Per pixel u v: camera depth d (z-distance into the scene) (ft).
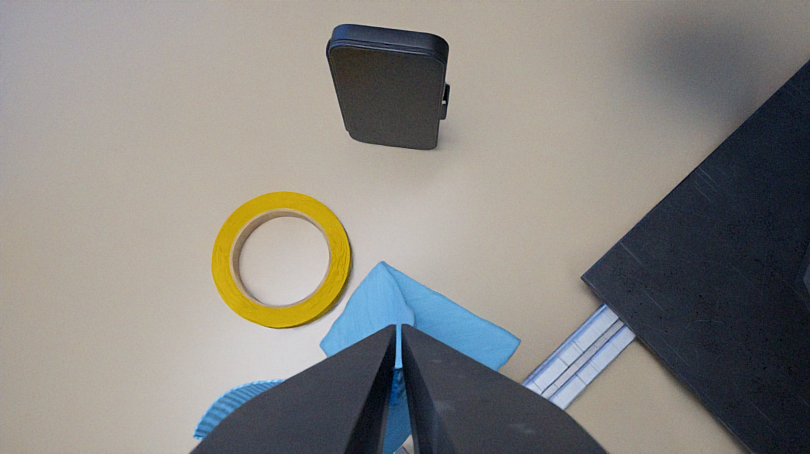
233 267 1.477
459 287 1.513
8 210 1.571
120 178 1.590
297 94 1.644
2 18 1.708
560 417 0.272
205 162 1.599
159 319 1.500
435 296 1.501
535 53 1.669
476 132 1.613
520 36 1.682
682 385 1.452
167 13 1.708
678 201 1.439
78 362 1.476
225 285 1.460
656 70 1.653
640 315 1.375
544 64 1.660
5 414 1.448
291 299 1.509
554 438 0.250
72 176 1.592
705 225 1.424
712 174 1.455
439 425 0.281
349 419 0.275
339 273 1.466
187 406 1.449
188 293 1.515
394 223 1.555
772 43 1.670
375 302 1.473
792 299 1.381
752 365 1.346
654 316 1.374
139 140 1.615
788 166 1.458
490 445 0.246
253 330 1.491
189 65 1.668
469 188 1.576
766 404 1.326
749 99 1.631
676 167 1.585
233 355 1.477
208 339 1.487
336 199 1.571
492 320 1.493
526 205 1.564
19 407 1.451
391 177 1.585
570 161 1.592
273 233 1.551
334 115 1.628
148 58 1.674
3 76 1.664
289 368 1.469
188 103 1.640
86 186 1.585
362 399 0.301
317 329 1.491
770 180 1.450
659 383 1.454
